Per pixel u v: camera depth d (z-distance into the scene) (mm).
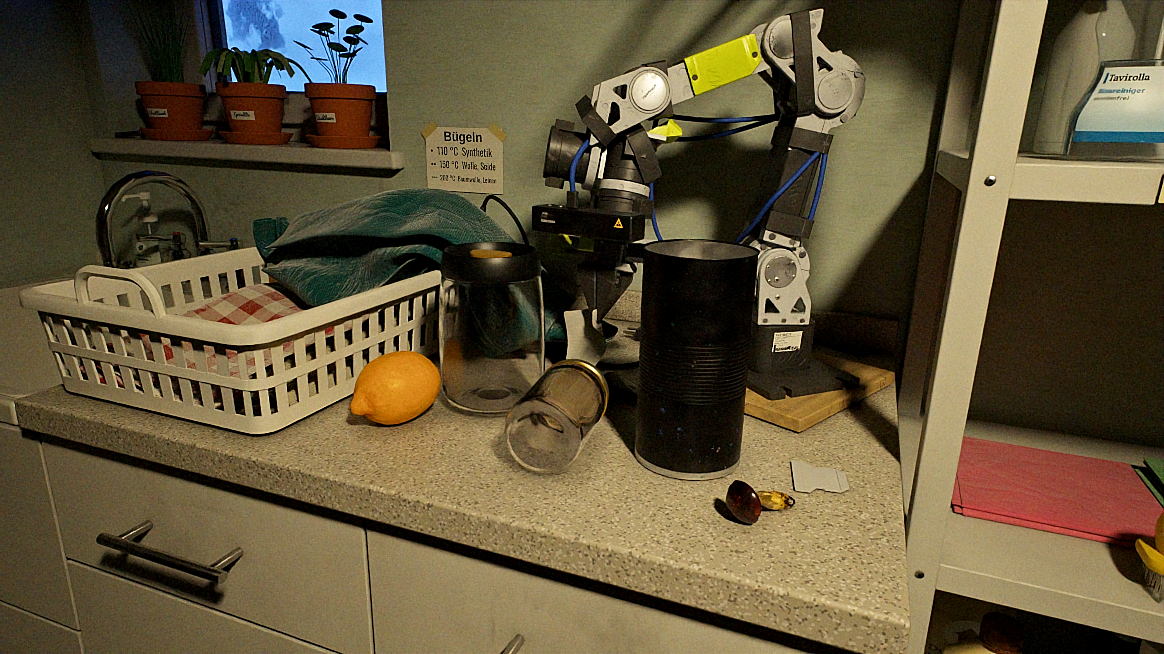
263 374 661
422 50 1151
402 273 917
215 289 959
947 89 864
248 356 849
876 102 921
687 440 609
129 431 705
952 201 887
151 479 738
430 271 950
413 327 867
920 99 902
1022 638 711
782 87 768
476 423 728
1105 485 771
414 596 636
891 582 488
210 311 898
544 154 1116
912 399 966
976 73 844
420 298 871
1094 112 572
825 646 493
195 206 1325
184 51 1537
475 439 691
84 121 1466
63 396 777
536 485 606
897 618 453
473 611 613
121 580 808
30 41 1360
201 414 700
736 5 955
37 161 1395
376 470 627
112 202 1178
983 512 721
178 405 710
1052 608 618
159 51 1544
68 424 741
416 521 589
